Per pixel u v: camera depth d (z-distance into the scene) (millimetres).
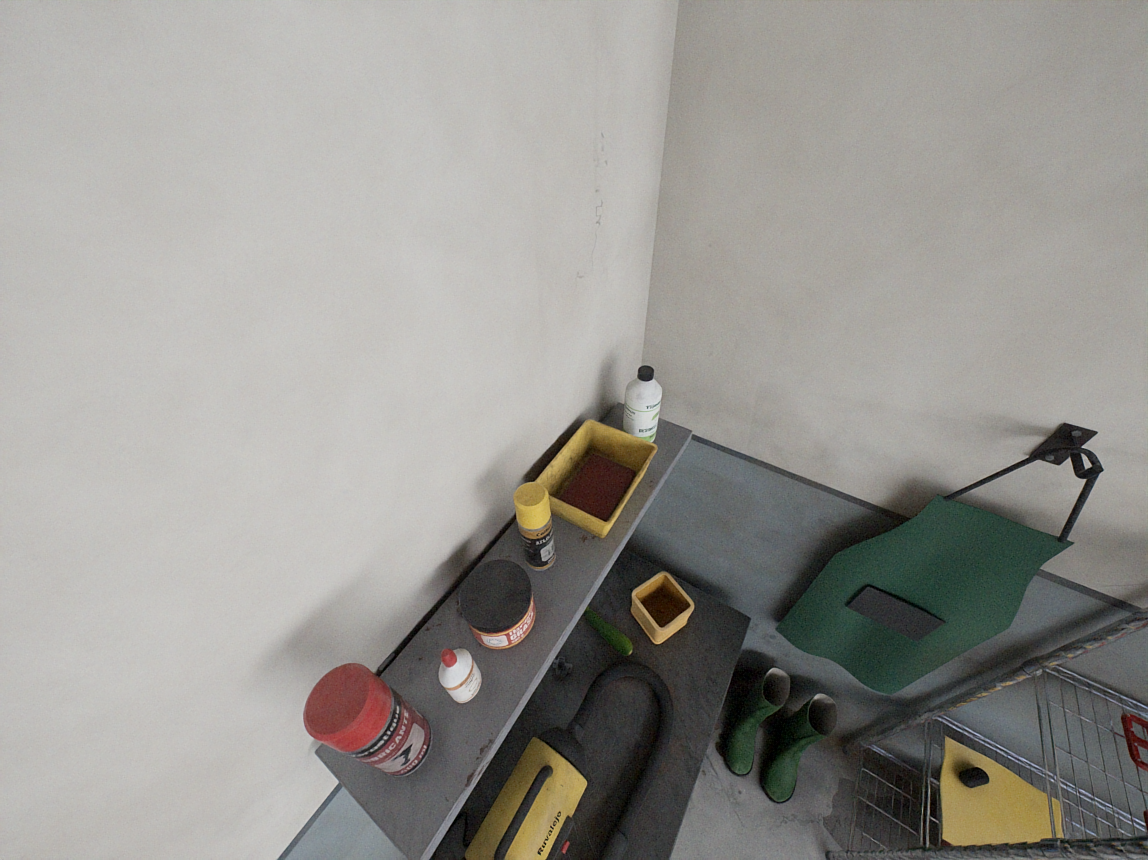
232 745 436
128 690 332
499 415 627
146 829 388
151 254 254
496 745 539
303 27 275
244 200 282
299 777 543
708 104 683
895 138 590
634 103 628
